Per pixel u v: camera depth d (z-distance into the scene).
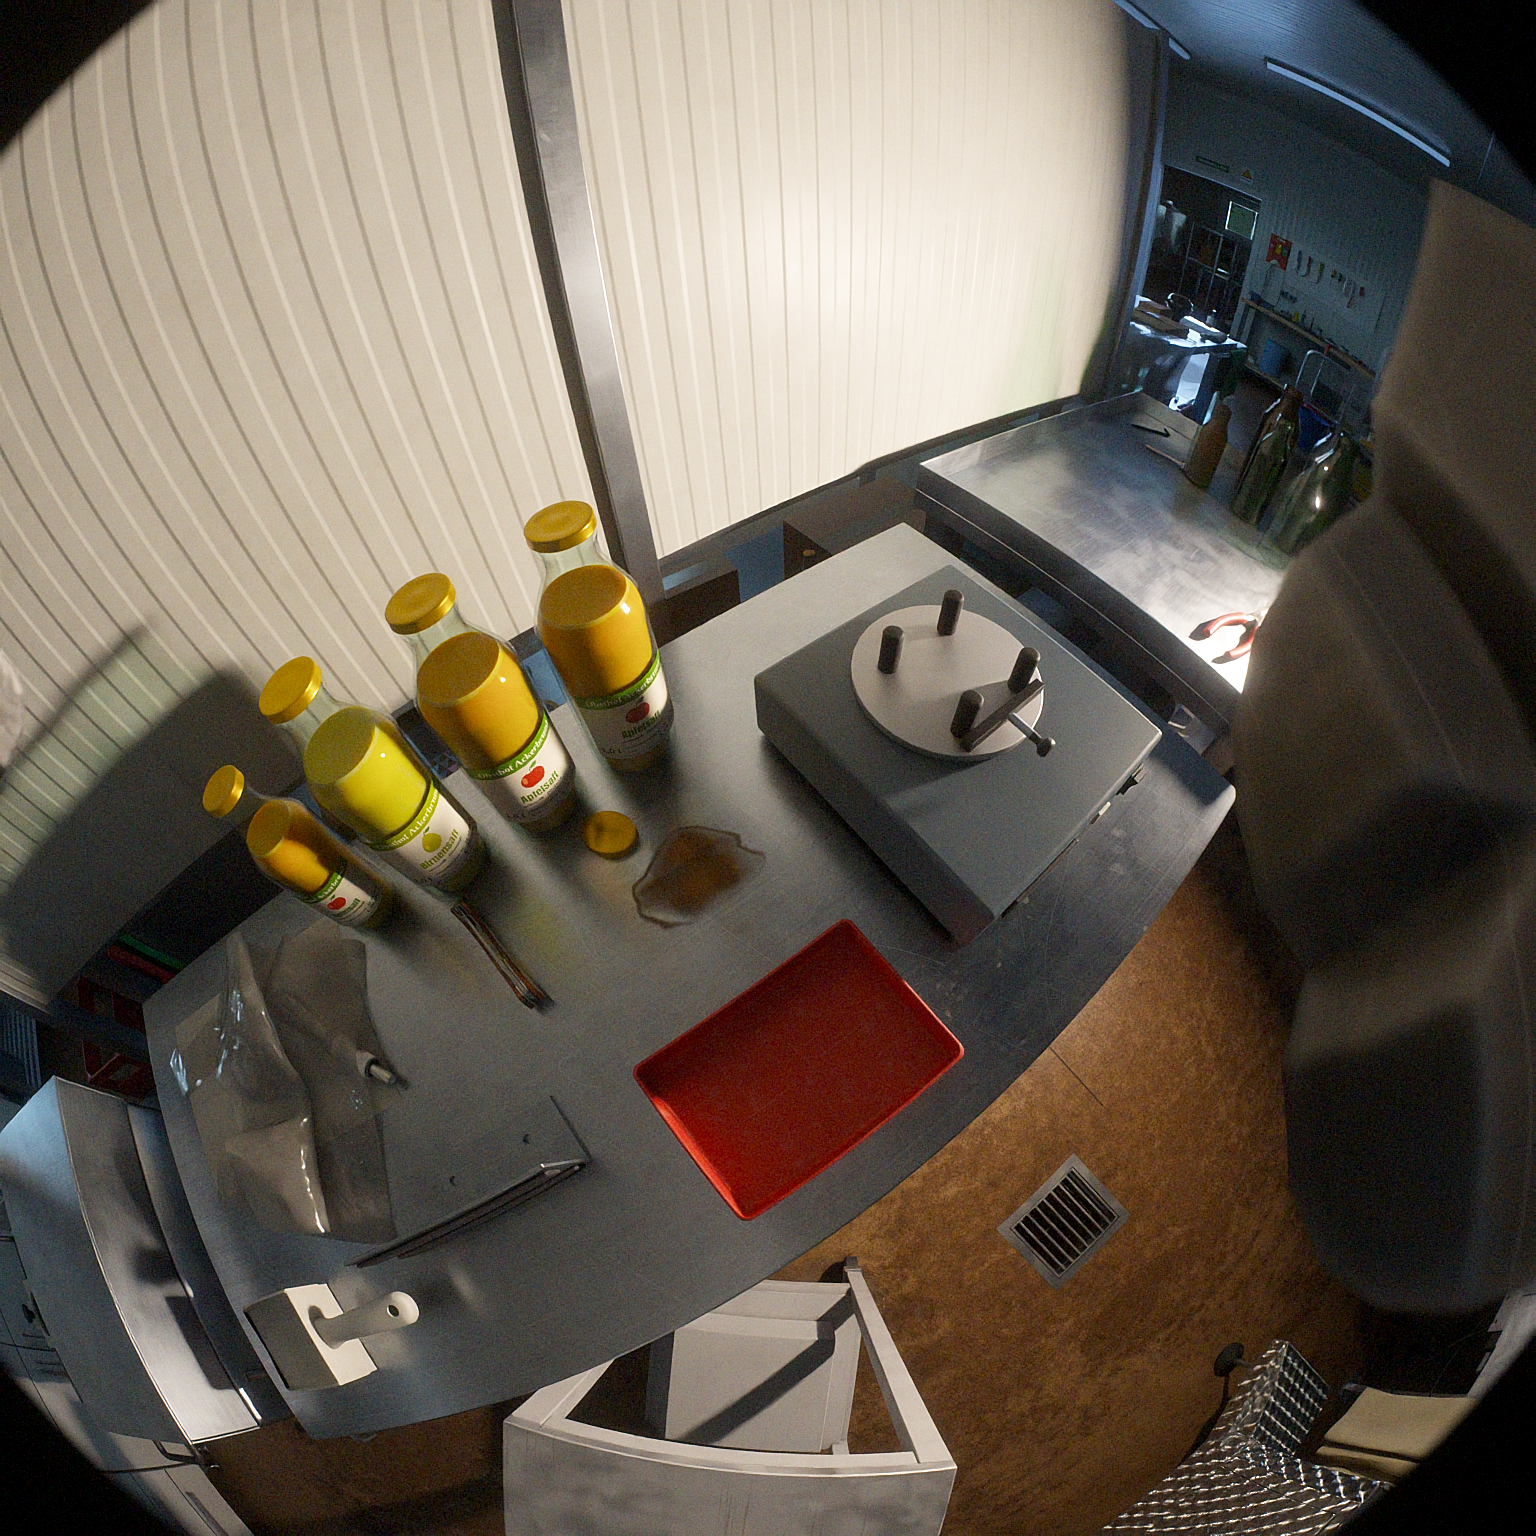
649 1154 0.382
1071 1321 0.786
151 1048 0.390
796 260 0.502
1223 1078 1.049
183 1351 0.155
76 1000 1.159
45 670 0.260
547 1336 0.291
